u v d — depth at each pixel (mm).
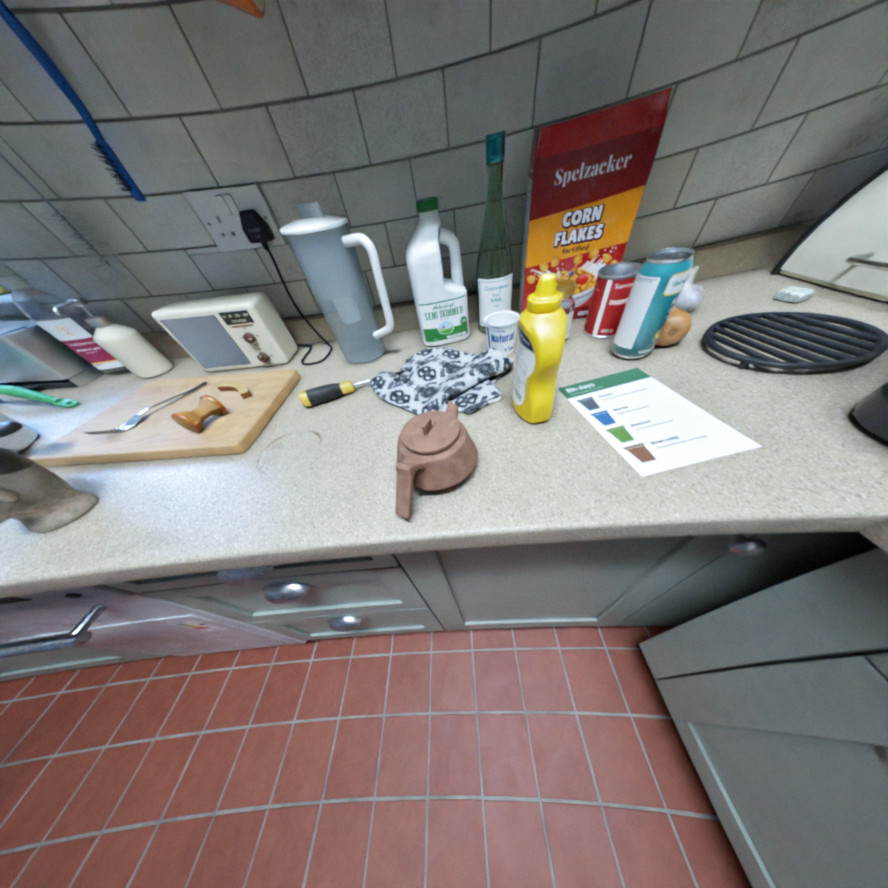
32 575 376
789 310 544
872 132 569
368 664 1018
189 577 508
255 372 644
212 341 658
